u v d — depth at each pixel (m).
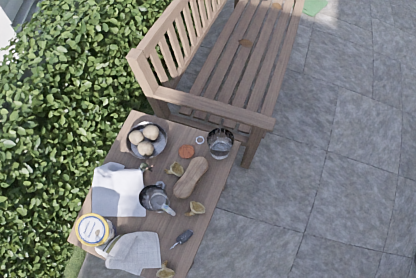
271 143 1.800
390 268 1.419
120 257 0.838
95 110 1.336
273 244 1.544
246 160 1.589
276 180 1.702
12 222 0.897
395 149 1.758
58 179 1.245
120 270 1.491
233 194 1.674
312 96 1.940
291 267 1.483
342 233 1.546
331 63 2.067
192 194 0.955
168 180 0.976
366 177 1.685
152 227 0.910
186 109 1.431
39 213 1.104
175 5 1.102
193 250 0.877
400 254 1.451
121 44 1.273
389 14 2.387
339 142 1.792
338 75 2.018
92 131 1.499
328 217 1.593
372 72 2.037
